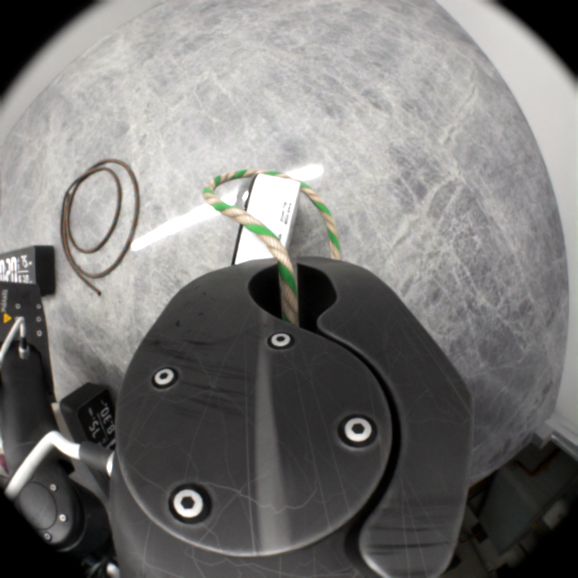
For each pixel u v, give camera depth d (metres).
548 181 0.199
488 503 0.811
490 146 0.197
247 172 0.187
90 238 0.208
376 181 0.206
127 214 0.206
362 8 0.165
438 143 0.199
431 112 0.193
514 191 0.204
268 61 0.184
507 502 0.615
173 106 0.190
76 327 0.222
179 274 0.215
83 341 0.224
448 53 0.175
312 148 0.201
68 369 0.230
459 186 0.205
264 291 0.089
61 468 0.072
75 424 0.160
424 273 0.217
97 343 0.225
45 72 0.124
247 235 0.142
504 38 0.108
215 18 0.167
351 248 0.214
